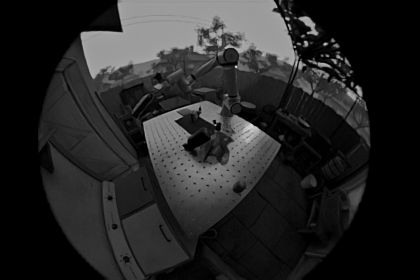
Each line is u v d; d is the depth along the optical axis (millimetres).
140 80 2246
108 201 330
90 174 307
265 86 1765
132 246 206
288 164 1406
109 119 885
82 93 333
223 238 728
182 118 879
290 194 988
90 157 702
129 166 1426
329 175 579
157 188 595
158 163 521
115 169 1138
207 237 724
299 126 1127
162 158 548
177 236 315
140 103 461
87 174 283
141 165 1466
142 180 498
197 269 290
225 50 351
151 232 300
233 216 926
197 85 3864
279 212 840
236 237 718
